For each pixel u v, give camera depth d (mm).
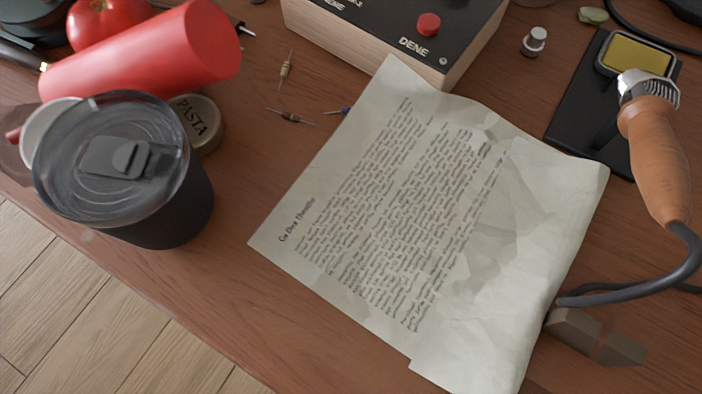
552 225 336
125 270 335
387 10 360
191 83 303
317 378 302
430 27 343
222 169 368
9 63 416
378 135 379
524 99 394
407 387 300
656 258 334
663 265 332
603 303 214
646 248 337
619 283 324
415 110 383
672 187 210
